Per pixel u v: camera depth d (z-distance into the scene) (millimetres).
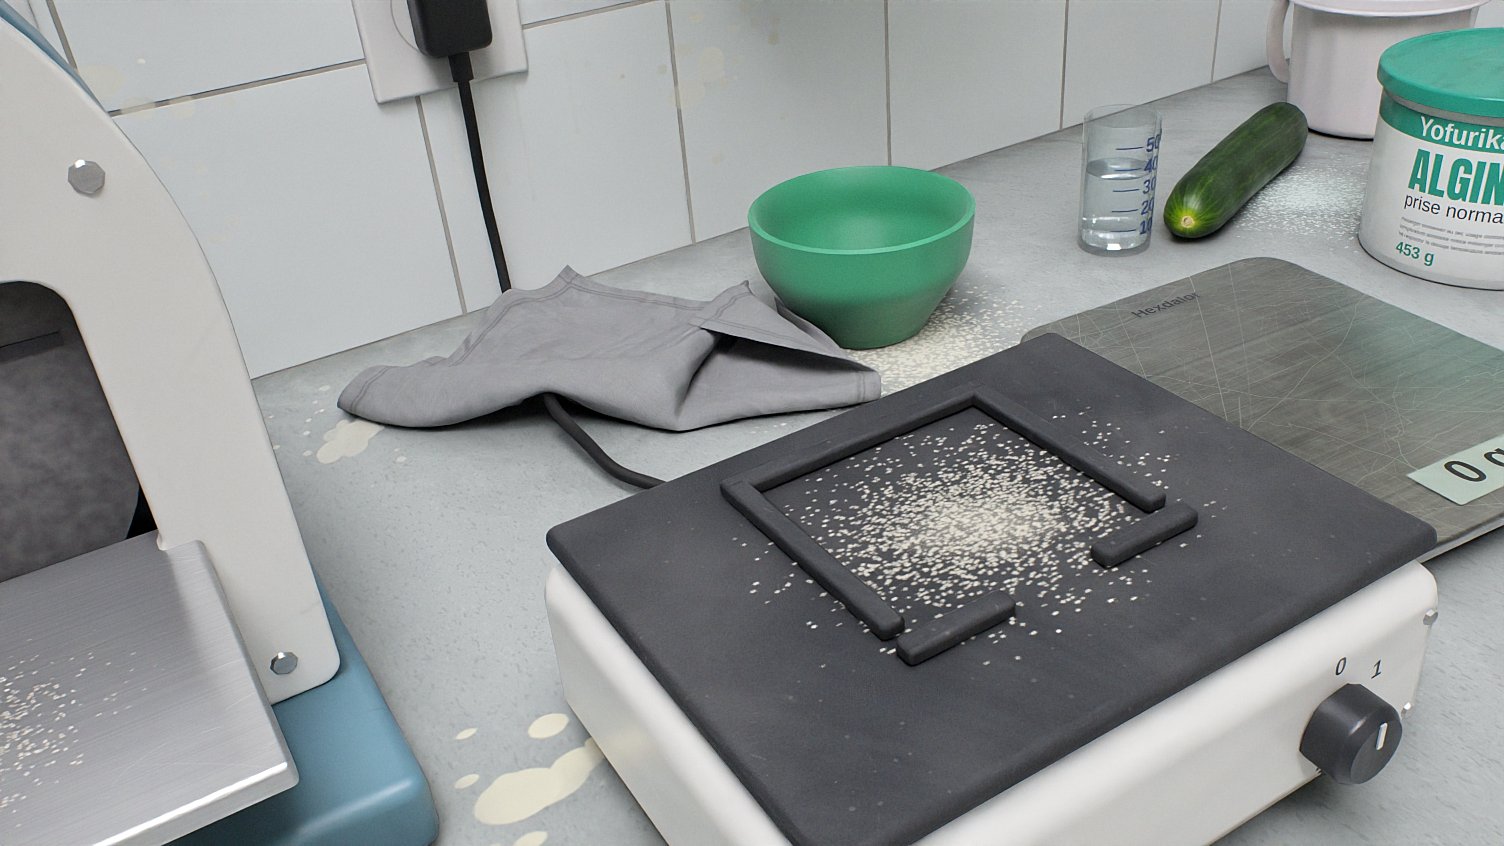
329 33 640
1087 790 319
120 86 602
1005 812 311
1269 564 359
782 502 403
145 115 612
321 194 670
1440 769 406
